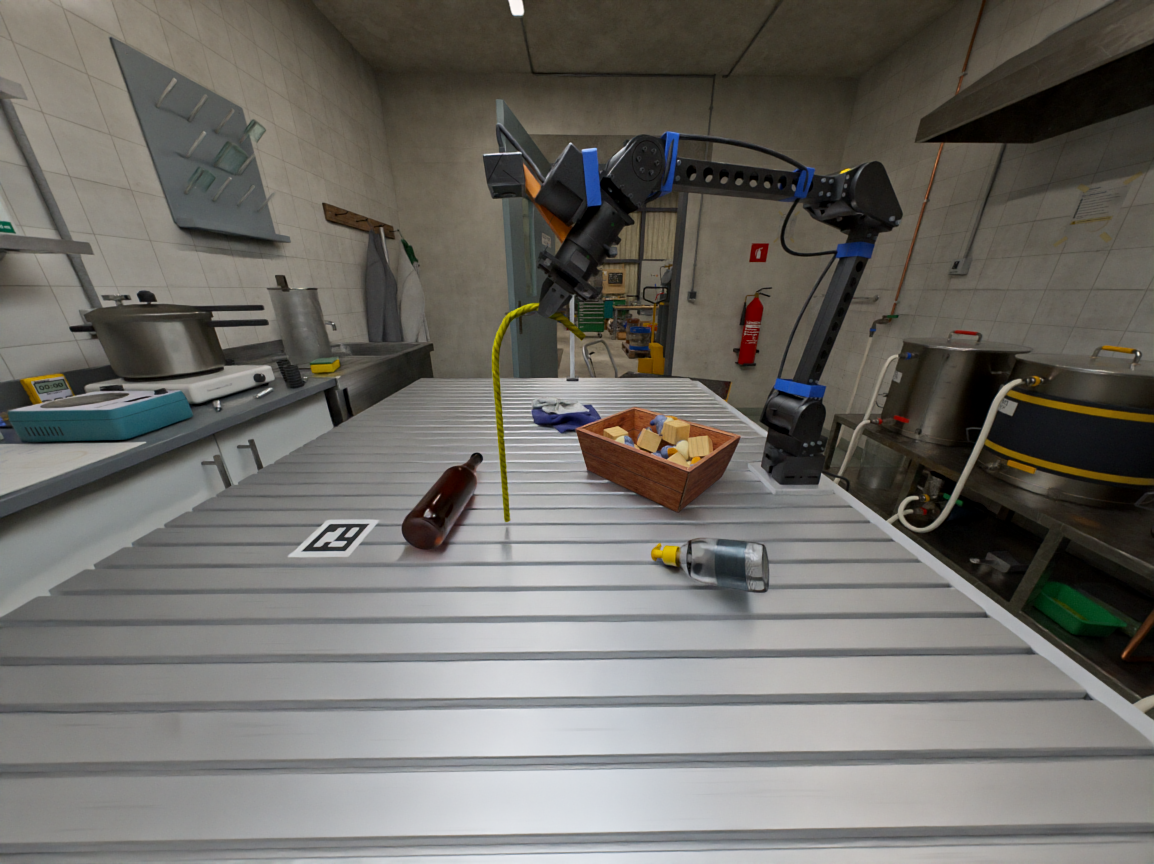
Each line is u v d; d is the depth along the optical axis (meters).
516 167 0.418
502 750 0.325
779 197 0.552
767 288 3.038
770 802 0.292
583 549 0.577
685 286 3.114
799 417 0.674
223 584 0.507
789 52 2.355
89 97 1.058
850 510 0.681
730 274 3.084
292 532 0.615
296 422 1.111
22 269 0.930
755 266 3.065
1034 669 0.396
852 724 0.345
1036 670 0.395
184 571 0.530
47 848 0.271
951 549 1.513
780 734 0.337
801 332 3.264
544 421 1.085
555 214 0.455
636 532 0.618
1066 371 1.180
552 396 1.405
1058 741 0.333
